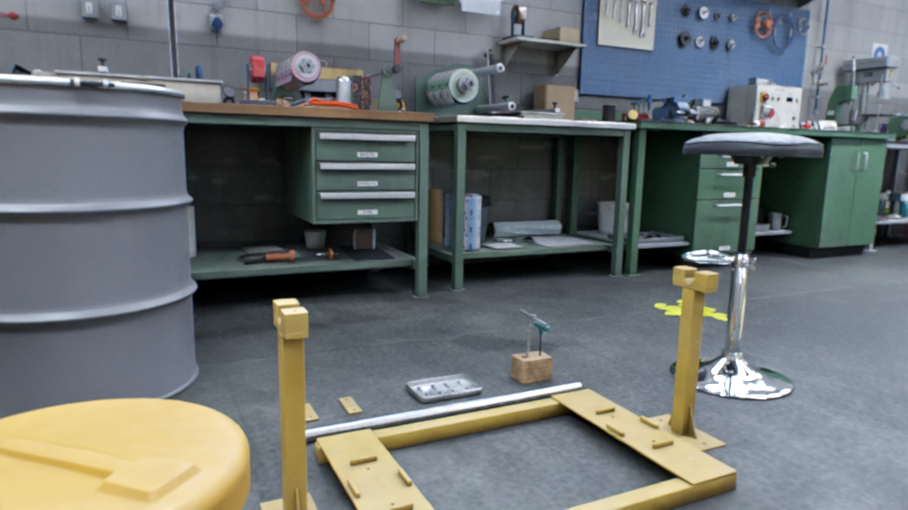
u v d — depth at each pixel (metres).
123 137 1.622
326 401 1.824
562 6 4.074
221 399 1.822
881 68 5.029
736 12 4.711
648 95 4.374
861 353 2.382
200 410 0.786
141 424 0.743
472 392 1.885
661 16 4.409
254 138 3.374
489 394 1.904
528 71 4.041
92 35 2.979
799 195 4.604
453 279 3.266
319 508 1.286
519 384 1.990
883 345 2.489
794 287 3.548
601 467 1.479
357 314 2.774
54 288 1.577
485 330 2.574
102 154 1.589
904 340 2.564
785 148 1.761
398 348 2.319
